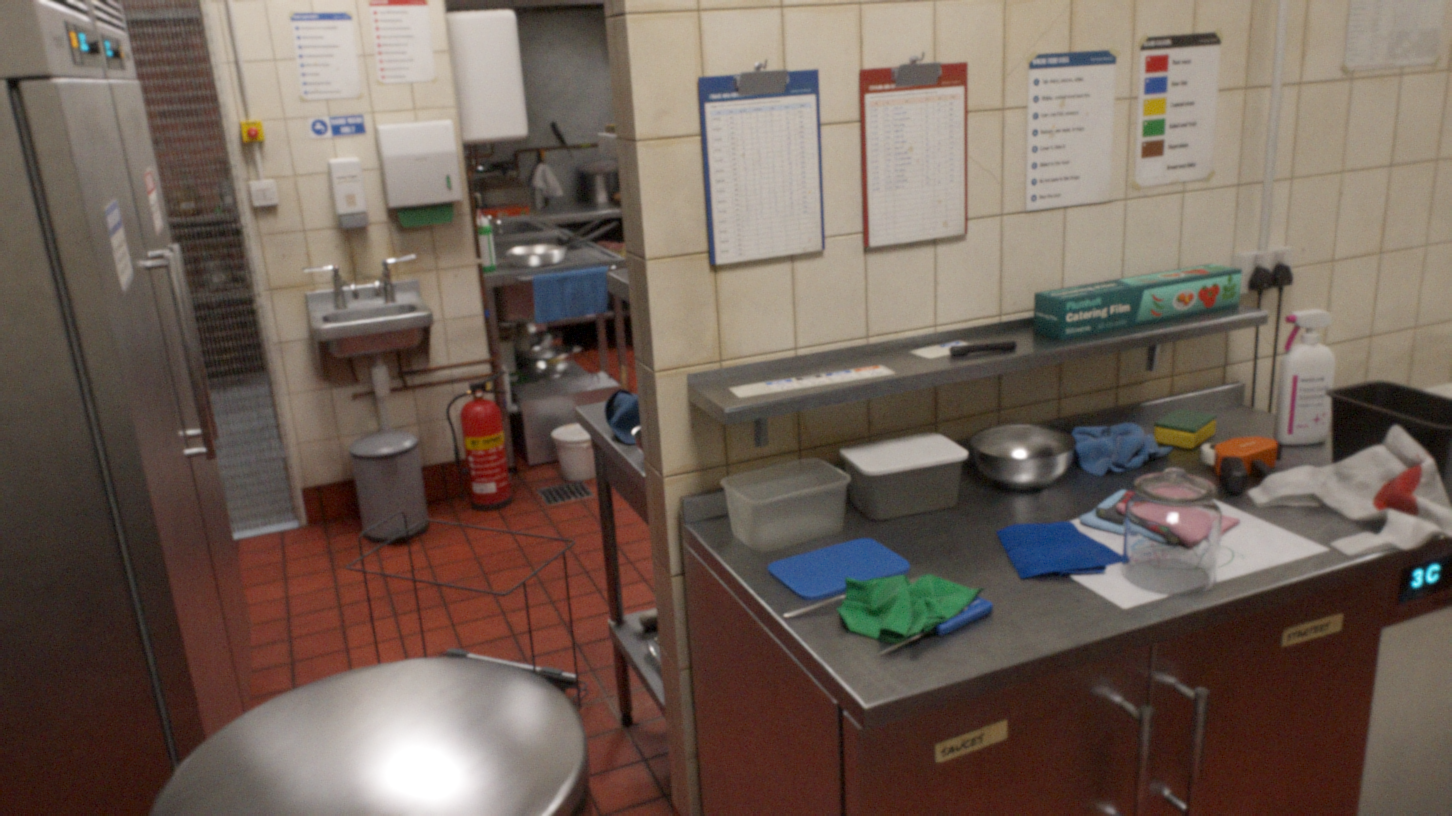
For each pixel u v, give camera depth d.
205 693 2.099
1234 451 2.124
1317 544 1.838
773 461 2.151
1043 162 2.210
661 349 2.002
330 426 4.381
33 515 1.797
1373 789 2.011
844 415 2.186
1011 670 1.546
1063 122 2.205
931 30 2.046
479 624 3.561
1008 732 1.602
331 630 3.580
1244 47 2.334
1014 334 2.245
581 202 7.089
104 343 1.775
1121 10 2.193
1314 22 2.389
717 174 1.946
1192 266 2.432
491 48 4.385
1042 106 2.177
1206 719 1.669
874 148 2.050
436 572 3.950
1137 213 2.337
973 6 2.067
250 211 4.076
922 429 2.266
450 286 4.421
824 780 1.633
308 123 4.072
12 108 1.651
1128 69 2.235
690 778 2.266
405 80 4.162
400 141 4.098
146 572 1.887
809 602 1.747
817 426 2.169
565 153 7.058
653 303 1.974
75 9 2.211
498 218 6.291
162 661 1.935
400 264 4.326
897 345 2.187
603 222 7.267
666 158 1.915
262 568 4.067
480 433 4.371
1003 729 1.596
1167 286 2.255
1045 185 2.226
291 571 4.028
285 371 4.265
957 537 1.945
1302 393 2.235
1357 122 2.511
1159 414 2.451
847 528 2.008
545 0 5.660
